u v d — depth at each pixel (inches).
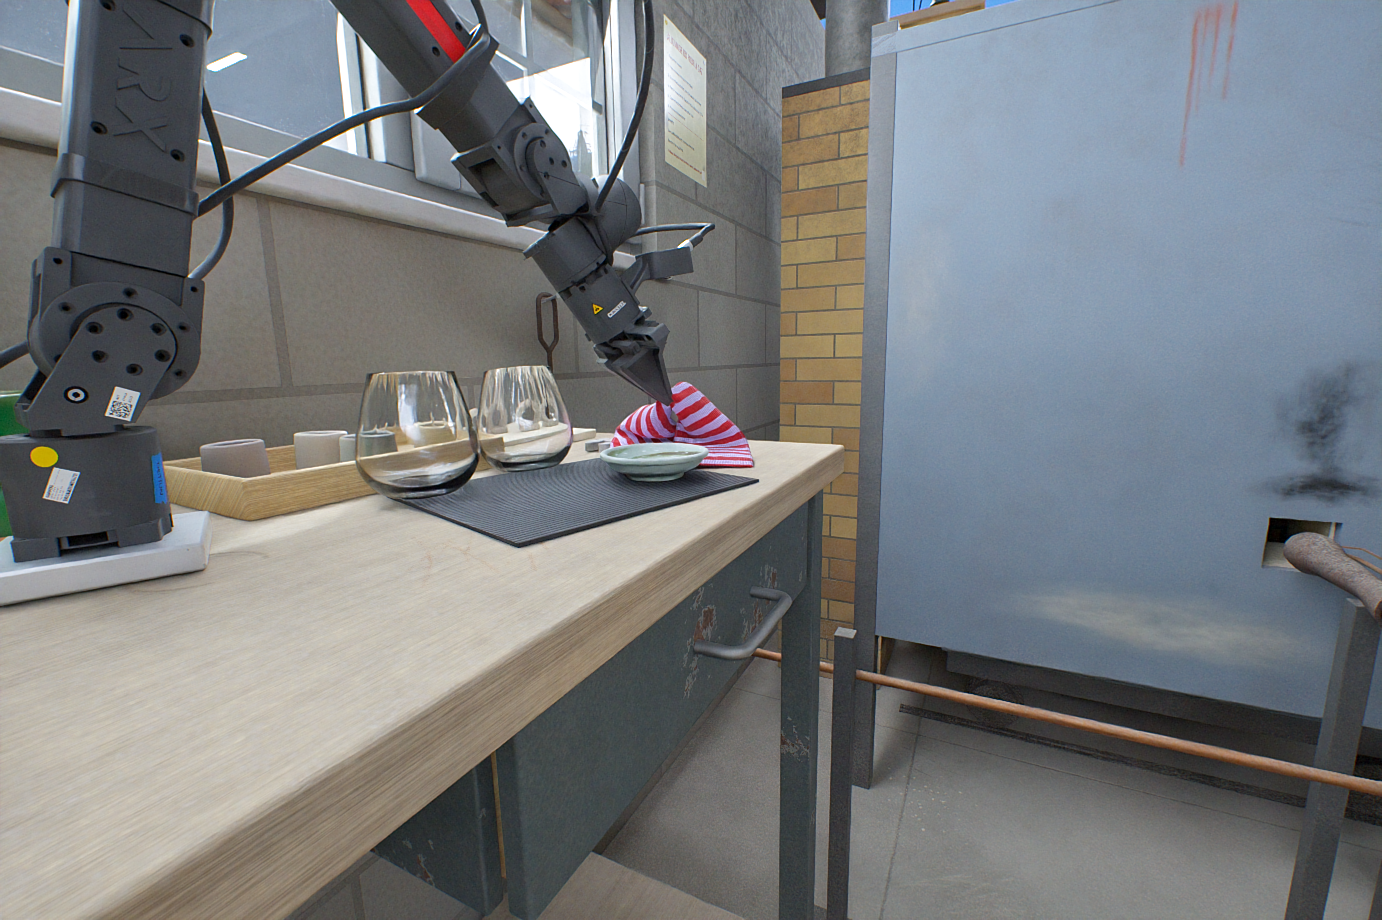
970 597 48.26
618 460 19.05
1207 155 37.38
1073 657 45.51
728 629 18.61
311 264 25.14
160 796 5.84
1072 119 40.21
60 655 8.77
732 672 19.16
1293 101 35.23
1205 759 58.23
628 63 45.89
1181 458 40.49
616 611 11.07
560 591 10.89
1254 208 36.79
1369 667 31.50
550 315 38.91
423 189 31.34
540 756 10.75
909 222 45.84
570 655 9.88
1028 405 44.17
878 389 48.92
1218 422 39.28
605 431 45.33
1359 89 33.92
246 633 9.40
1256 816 50.96
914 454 48.45
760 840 49.61
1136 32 37.97
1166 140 38.17
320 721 7.04
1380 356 35.30
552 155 18.85
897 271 46.80
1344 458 36.75
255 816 5.65
